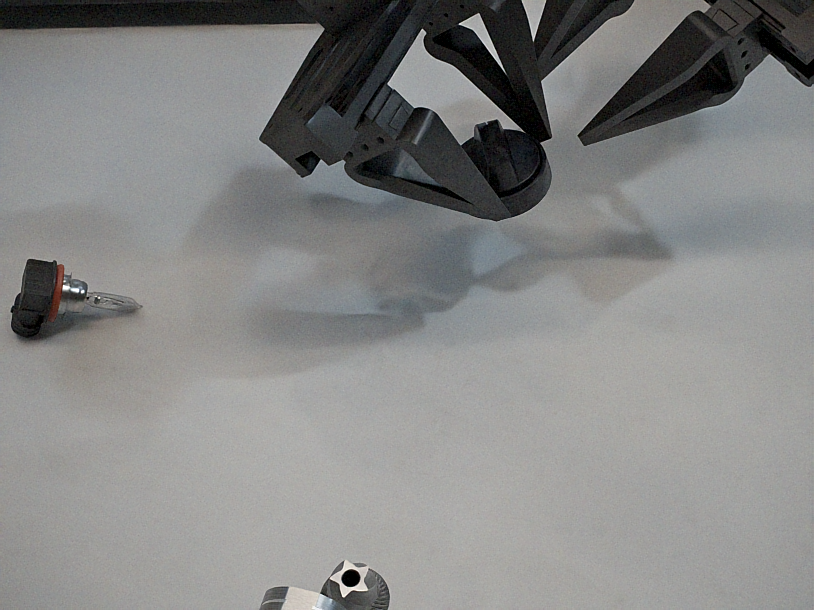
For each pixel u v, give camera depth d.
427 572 0.501
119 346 0.580
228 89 0.693
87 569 0.507
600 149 0.652
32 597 0.499
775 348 0.566
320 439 0.543
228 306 0.593
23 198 0.644
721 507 0.515
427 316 0.585
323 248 0.614
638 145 0.653
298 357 0.572
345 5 0.485
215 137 0.668
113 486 0.531
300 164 0.484
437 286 0.596
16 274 0.610
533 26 0.719
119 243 0.621
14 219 0.635
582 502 0.518
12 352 0.580
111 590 0.500
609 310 0.583
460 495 0.523
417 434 0.543
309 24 0.727
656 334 0.573
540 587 0.495
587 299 0.588
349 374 0.565
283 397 0.558
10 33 0.732
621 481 0.524
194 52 0.715
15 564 0.509
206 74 0.702
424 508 0.519
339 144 0.467
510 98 0.555
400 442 0.540
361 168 0.517
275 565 0.505
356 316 0.586
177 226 0.627
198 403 0.557
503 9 0.519
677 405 0.548
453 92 0.685
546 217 0.623
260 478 0.531
